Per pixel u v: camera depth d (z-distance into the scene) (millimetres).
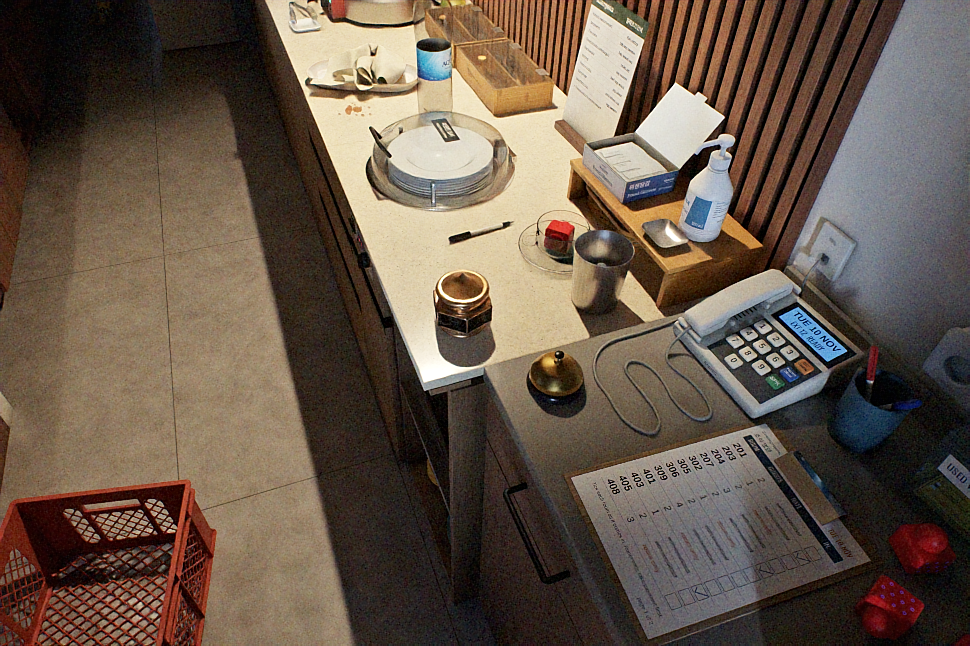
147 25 4219
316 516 1810
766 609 742
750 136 1136
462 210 1346
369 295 1614
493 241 1275
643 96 1420
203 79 3693
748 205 1182
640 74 1397
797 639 719
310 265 2570
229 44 4043
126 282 2471
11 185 2560
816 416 940
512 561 1152
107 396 2086
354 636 1589
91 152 3115
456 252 1248
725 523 811
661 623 723
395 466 1931
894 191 903
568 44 1658
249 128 3317
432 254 1241
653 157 1280
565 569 875
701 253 1117
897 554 785
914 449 904
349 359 2225
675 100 1263
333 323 2346
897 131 878
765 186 1130
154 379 2140
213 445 1966
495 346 1076
